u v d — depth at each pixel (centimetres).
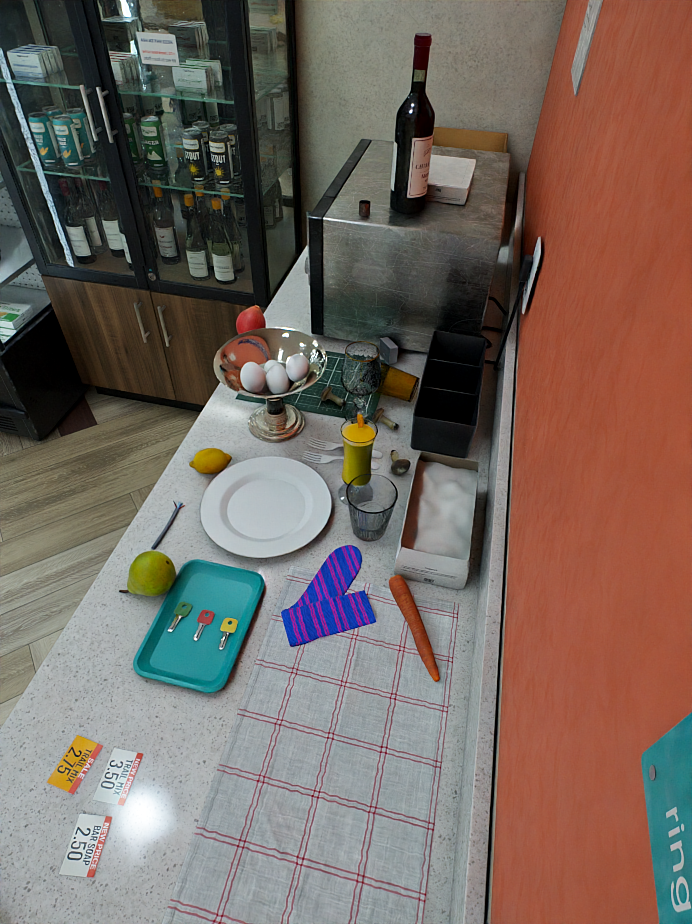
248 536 97.3
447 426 107.2
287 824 68.8
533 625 59.4
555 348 76.8
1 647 178.6
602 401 49.4
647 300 42.5
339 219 117.5
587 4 112.5
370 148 147.6
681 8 47.9
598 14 94.2
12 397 221.1
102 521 213.6
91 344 235.4
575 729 40.6
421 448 113.0
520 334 121.1
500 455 99.2
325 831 68.4
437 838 68.3
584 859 34.7
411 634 86.3
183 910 62.9
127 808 69.7
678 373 34.3
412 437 111.6
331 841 67.7
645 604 32.8
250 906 63.3
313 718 77.5
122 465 233.6
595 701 37.8
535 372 90.4
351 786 71.8
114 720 76.8
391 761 73.9
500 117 185.1
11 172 189.5
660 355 37.8
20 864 65.5
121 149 174.9
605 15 87.5
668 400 35.0
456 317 126.5
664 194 43.2
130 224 191.7
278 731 76.1
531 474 77.0
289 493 104.2
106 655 83.0
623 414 43.1
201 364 229.0
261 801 70.4
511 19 167.3
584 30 106.6
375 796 71.1
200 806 70.0
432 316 127.7
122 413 255.6
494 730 67.5
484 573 87.8
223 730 76.2
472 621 88.1
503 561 84.0
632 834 29.1
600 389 50.8
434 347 130.3
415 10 171.0
